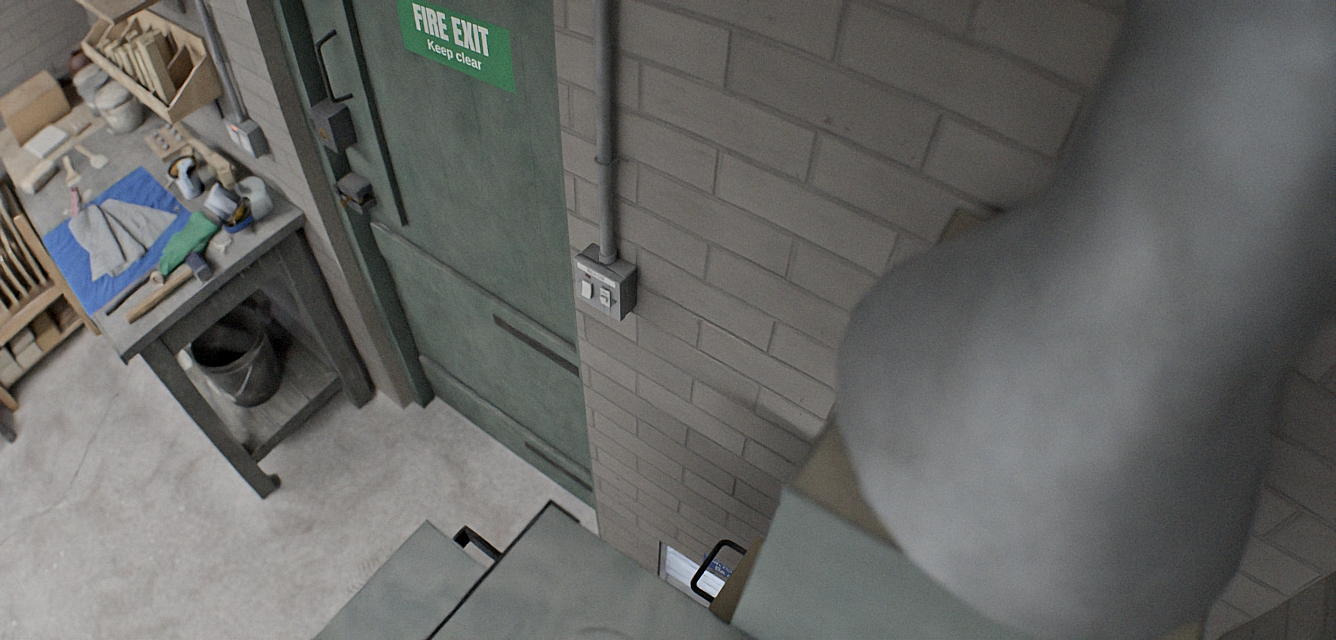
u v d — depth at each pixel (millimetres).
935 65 578
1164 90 244
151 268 1589
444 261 1684
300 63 1377
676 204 891
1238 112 214
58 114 2039
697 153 814
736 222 850
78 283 1533
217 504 2081
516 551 664
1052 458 329
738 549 1016
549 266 1403
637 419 1338
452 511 2172
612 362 1251
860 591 438
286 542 2031
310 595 1927
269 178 1784
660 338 1110
